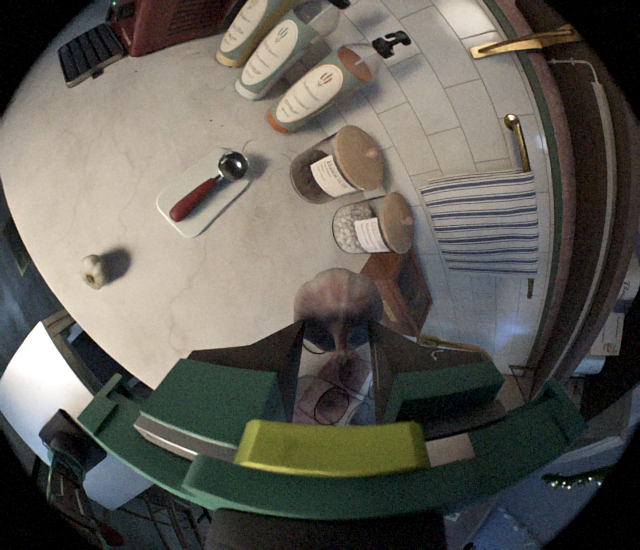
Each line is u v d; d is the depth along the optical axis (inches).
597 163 3.30
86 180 6.80
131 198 8.99
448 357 2.65
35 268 17.09
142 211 9.54
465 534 66.87
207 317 12.32
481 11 3.21
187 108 10.29
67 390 6.93
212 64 10.56
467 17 4.24
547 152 7.58
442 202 13.85
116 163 7.98
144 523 15.37
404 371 2.54
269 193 14.86
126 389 2.42
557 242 10.65
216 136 11.97
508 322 20.42
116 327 8.57
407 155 15.57
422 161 15.17
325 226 18.24
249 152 13.65
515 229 11.19
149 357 9.79
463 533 69.44
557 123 5.77
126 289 9.10
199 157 11.45
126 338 8.94
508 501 55.09
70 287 6.62
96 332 7.67
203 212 11.72
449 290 23.79
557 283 13.12
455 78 8.56
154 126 9.12
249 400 2.08
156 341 10.17
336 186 13.65
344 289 4.89
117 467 7.98
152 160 9.51
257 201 14.31
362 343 5.13
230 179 11.79
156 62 7.65
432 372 2.33
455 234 14.98
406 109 12.54
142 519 16.30
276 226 15.33
